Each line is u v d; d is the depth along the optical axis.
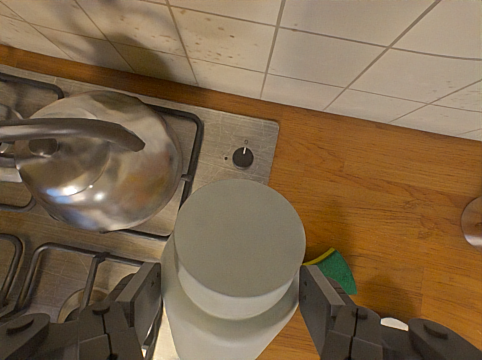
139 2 0.293
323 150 0.491
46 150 0.268
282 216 0.129
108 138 0.253
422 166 0.488
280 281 0.110
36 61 0.508
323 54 0.318
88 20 0.353
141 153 0.337
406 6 0.228
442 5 0.223
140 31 0.352
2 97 0.497
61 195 0.297
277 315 0.130
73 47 0.447
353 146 0.492
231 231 0.121
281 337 0.467
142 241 0.475
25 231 0.478
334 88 0.397
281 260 0.115
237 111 0.498
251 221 0.126
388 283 0.472
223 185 0.137
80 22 0.362
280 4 0.252
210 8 0.278
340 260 0.449
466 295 0.470
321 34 0.283
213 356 0.145
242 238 0.120
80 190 0.298
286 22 0.275
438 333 0.084
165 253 0.144
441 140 0.491
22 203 0.482
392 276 0.473
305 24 0.273
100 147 0.298
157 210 0.413
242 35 0.313
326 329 0.100
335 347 0.069
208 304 0.116
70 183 0.293
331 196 0.485
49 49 0.478
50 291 0.470
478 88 0.329
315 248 0.478
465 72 0.302
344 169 0.488
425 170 0.487
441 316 0.468
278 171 0.489
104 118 0.316
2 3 0.371
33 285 0.471
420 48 0.274
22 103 0.496
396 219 0.481
